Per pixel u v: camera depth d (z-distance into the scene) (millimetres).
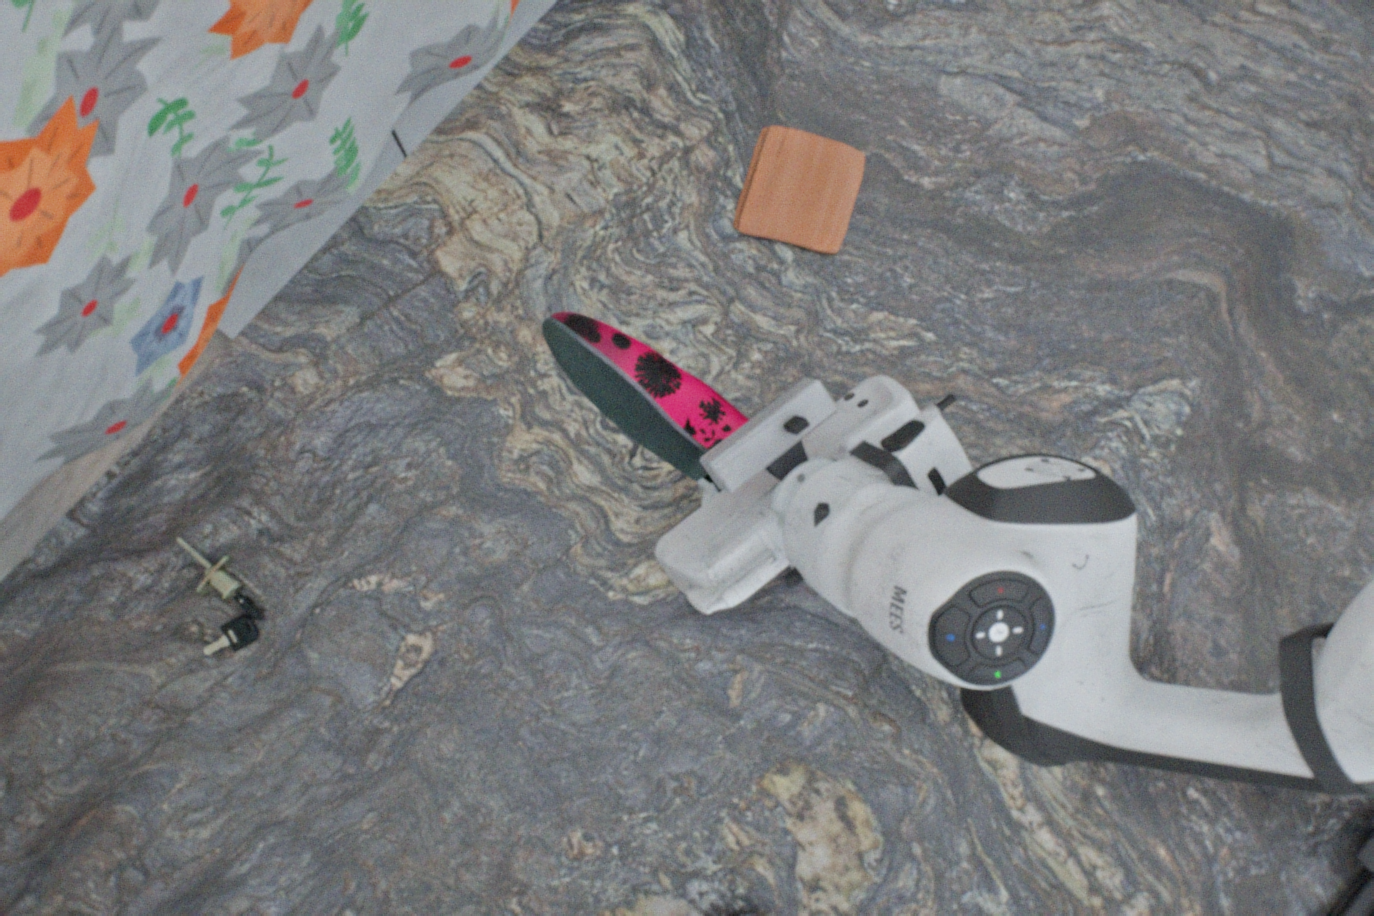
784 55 1505
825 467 1008
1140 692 961
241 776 1402
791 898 1382
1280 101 1494
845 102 1497
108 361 1307
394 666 1416
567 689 1412
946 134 1491
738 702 1409
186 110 1185
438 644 1419
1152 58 1502
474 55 1474
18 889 1388
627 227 1479
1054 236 1475
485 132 1494
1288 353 1456
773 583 1426
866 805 1394
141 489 1443
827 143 1482
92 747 1407
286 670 1416
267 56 1179
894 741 1403
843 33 1508
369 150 1462
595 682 1413
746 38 1507
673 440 1148
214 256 1393
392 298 1470
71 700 1413
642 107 1497
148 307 1307
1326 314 1461
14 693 1415
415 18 1362
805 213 1472
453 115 1497
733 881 1385
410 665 1416
